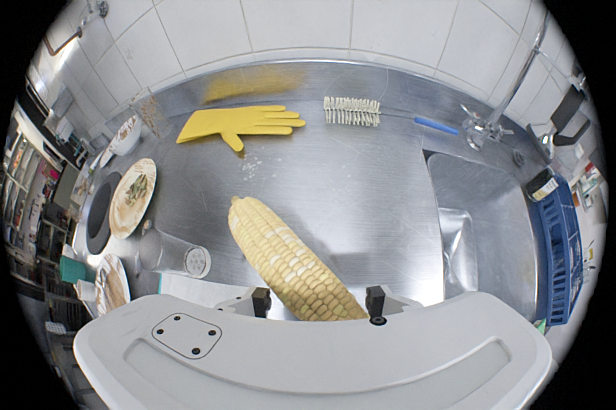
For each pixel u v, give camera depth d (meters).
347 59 0.275
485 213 0.394
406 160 0.283
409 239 0.225
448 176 0.345
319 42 0.254
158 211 0.271
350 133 0.315
